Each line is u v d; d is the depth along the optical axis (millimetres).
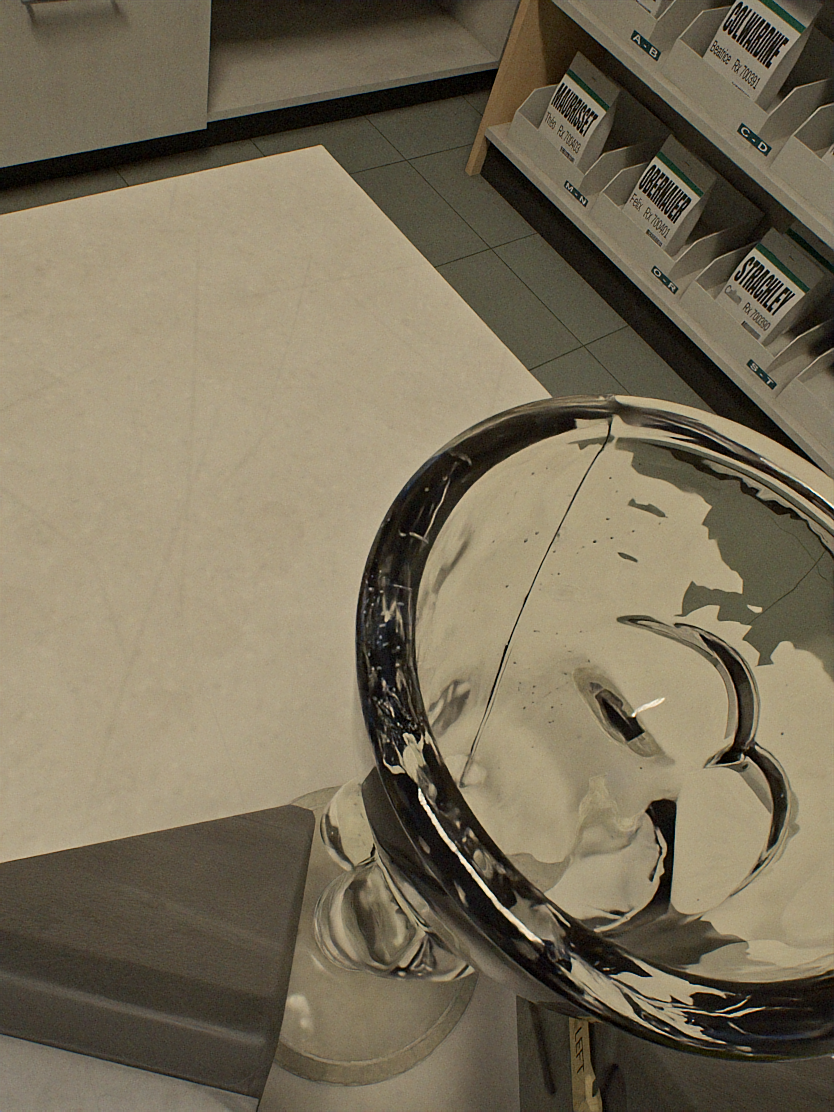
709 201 1755
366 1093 140
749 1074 66
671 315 1608
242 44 1688
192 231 235
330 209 256
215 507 191
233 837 90
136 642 170
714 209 1754
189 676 169
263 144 1729
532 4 1561
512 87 1712
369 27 1849
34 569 172
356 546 196
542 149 1705
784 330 1634
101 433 194
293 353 222
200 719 165
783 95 1511
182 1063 52
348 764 169
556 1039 85
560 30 1667
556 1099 79
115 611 172
